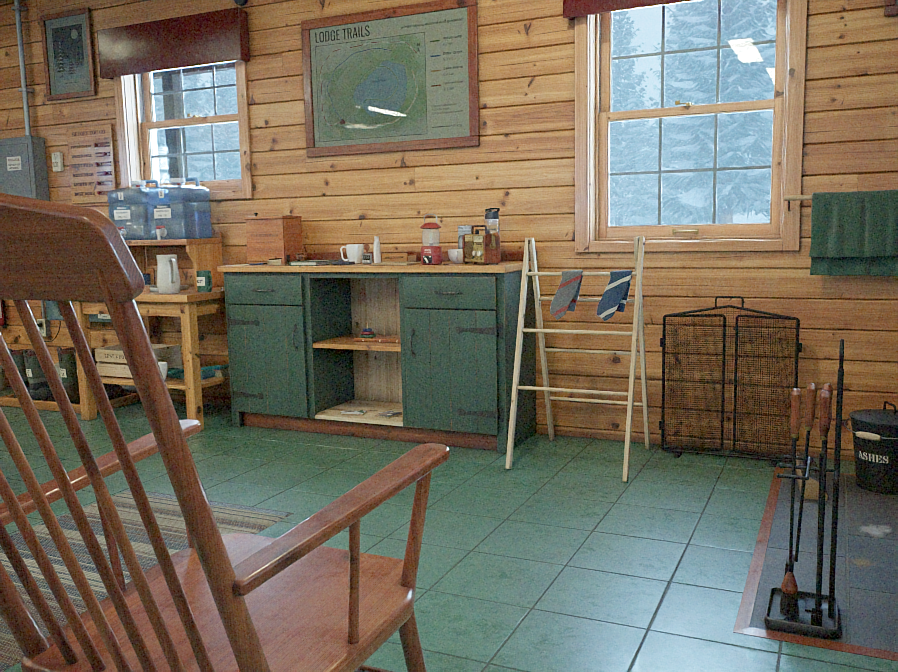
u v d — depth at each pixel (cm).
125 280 76.7
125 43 488.2
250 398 438.8
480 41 406.1
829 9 341.4
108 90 510.3
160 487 344.4
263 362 432.1
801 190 354.6
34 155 532.0
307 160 456.5
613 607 227.7
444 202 425.2
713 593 234.8
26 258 80.5
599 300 365.4
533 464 365.0
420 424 397.4
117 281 77.0
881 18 334.2
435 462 132.4
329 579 141.9
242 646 99.5
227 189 491.8
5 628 222.4
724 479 337.7
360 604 133.2
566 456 376.4
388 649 207.8
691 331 381.5
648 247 382.9
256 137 468.8
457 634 214.6
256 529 291.8
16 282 82.9
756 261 365.8
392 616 129.7
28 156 532.1
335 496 328.1
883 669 193.4
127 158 508.7
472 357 381.3
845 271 344.5
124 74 492.2
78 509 100.8
